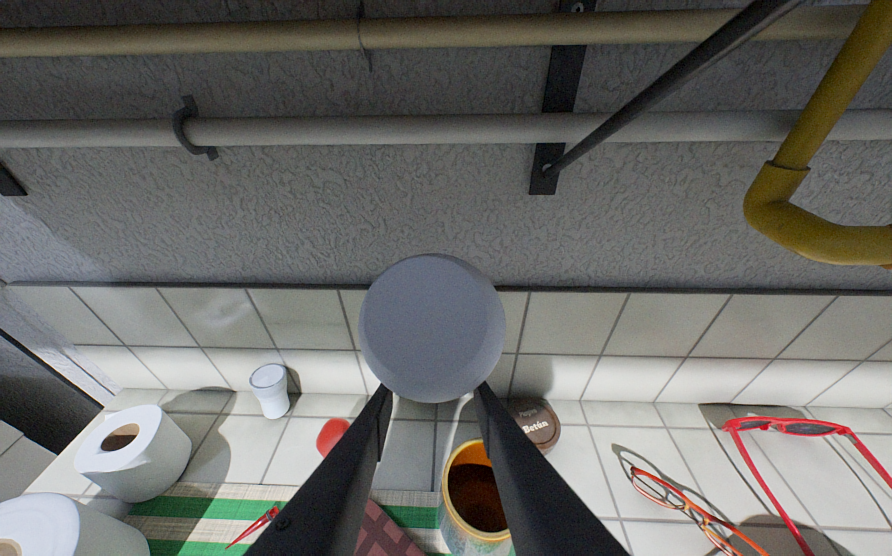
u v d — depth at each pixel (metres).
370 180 0.288
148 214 0.320
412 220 0.312
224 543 0.345
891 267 0.198
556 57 0.222
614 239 0.316
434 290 0.101
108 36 0.210
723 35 0.089
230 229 0.327
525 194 0.291
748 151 0.260
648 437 0.430
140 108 0.259
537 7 0.210
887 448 0.412
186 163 0.286
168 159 0.284
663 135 0.230
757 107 0.240
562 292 0.346
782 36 0.198
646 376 0.432
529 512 0.074
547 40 0.203
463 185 0.288
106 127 0.243
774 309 0.348
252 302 0.375
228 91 0.248
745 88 0.233
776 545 0.336
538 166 0.269
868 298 0.334
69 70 0.244
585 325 0.376
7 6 0.221
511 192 0.290
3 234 0.343
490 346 0.129
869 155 0.258
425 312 0.099
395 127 0.234
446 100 0.246
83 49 0.216
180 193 0.304
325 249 0.338
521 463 0.091
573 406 0.468
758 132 0.226
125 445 0.386
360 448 0.100
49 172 0.296
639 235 0.312
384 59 0.231
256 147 0.274
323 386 0.479
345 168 0.283
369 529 0.343
